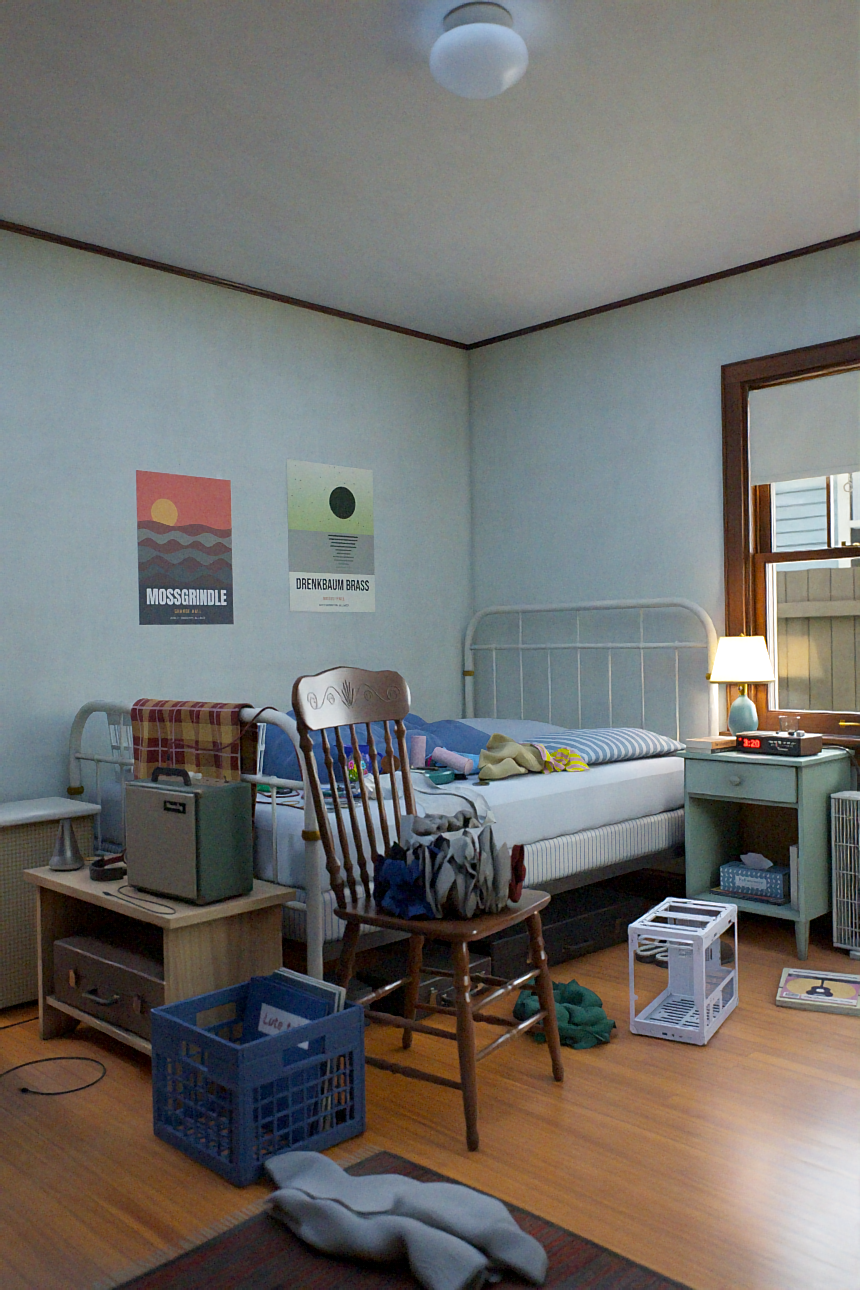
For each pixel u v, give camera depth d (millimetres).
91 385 3642
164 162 3026
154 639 3806
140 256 3754
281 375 4214
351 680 2667
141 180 3140
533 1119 2360
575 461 4550
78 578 3603
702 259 3895
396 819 2703
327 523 4373
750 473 3989
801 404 3831
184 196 3258
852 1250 1840
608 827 3594
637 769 3723
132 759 3269
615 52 2501
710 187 3268
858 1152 2184
